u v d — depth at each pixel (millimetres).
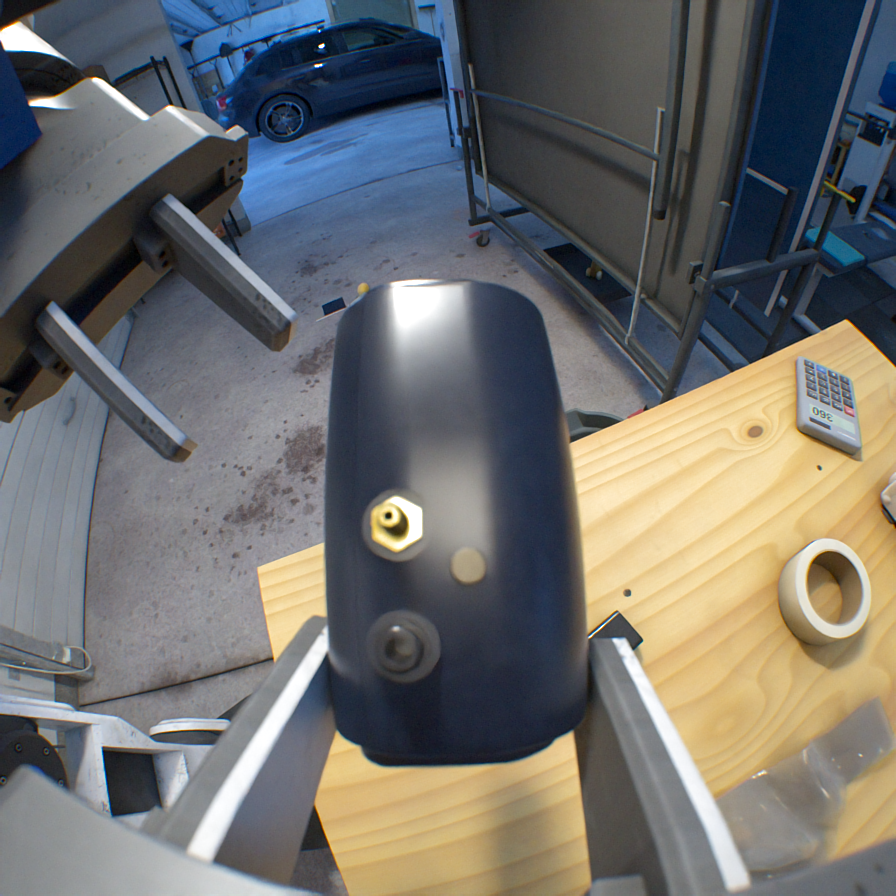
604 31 760
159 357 2196
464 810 282
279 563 436
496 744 54
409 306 76
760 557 363
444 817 280
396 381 69
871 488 372
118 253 107
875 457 392
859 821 190
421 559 60
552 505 65
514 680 56
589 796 59
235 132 109
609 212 1208
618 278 1272
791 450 423
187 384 1991
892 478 355
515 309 79
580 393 1604
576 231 1446
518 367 71
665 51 649
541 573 60
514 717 55
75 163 78
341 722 62
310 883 771
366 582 60
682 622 346
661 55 666
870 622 293
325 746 69
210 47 4760
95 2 1212
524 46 1085
